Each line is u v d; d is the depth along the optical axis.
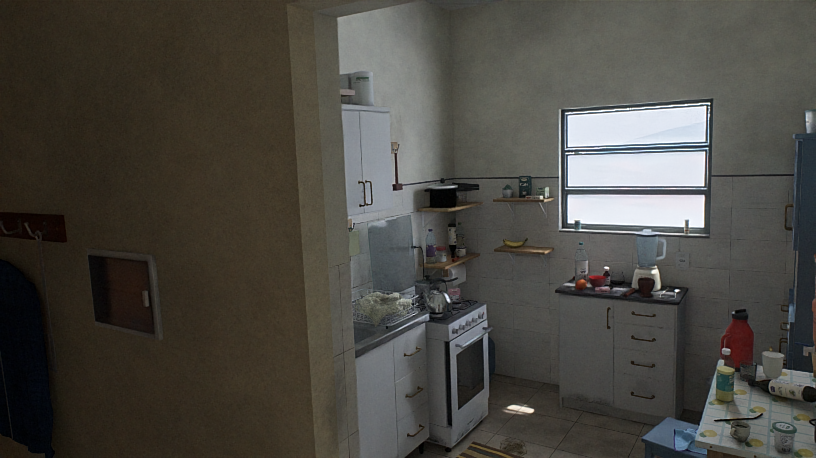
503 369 4.735
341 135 1.267
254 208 1.237
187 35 1.282
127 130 1.450
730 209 3.703
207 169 1.304
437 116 4.478
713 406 2.344
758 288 3.675
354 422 1.343
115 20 1.418
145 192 1.442
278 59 1.145
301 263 1.183
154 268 1.452
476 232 4.708
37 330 1.749
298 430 1.252
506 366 4.716
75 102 1.562
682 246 3.885
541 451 3.528
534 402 4.206
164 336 1.477
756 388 2.495
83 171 1.584
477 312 3.742
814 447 2.006
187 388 1.452
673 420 2.909
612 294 3.794
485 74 4.489
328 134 1.231
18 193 1.803
